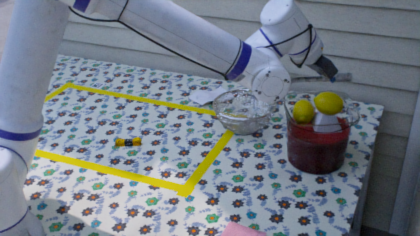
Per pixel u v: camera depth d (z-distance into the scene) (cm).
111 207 142.8
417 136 193.4
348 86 197.3
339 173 152.8
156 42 104.8
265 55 113.9
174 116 189.7
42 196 148.8
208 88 210.4
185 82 216.7
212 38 106.9
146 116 190.6
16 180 120.0
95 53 249.6
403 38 178.3
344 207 138.6
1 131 123.7
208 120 185.8
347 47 188.7
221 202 142.8
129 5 99.7
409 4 170.7
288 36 123.2
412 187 206.0
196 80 218.1
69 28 249.0
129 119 189.1
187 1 210.2
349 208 138.1
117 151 169.3
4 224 119.1
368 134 172.3
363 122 179.7
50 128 185.4
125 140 171.5
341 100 147.0
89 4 97.5
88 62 242.0
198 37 105.6
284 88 113.8
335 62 194.5
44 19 111.6
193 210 140.1
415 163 199.7
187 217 137.6
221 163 160.3
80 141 176.2
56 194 149.4
